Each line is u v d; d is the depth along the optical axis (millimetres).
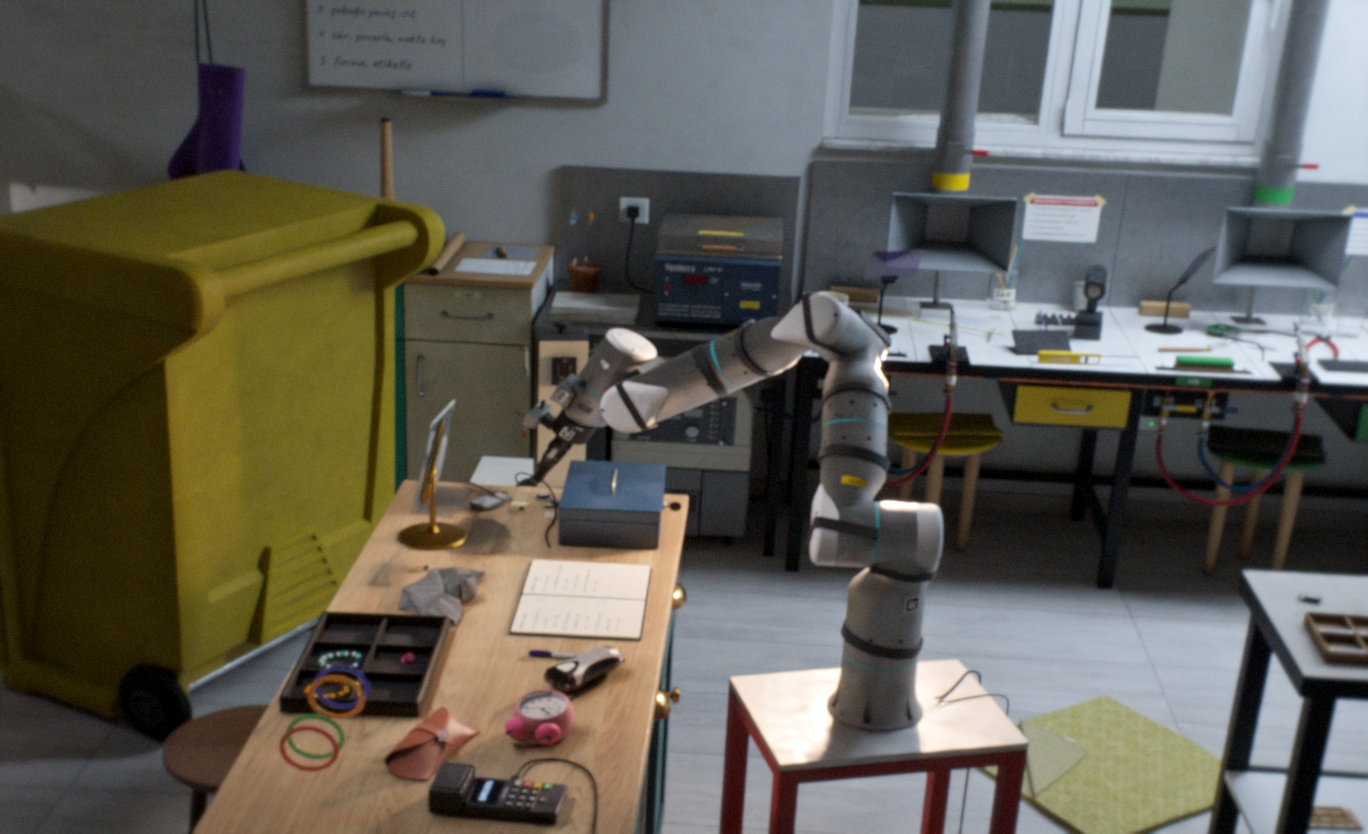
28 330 3848
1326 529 5619
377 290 4297
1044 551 5359
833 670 3130
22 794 3866
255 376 3995
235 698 4303
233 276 3674
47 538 4081
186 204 4087
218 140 5209
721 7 5093
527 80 5196
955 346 4724
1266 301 5335
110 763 3999
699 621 4804
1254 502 5276
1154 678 4590
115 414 3834
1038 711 4394
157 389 3745
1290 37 4919
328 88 5235
